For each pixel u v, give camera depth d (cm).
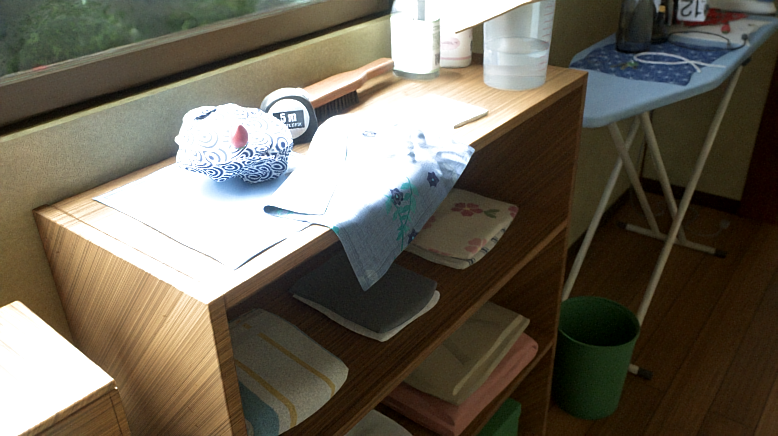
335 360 85.7
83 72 77.6
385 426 109.2
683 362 181.6
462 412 114.4
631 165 185.3
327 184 76.1
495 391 120.4
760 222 246.2
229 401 63.2
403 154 81.0
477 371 116.4
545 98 101.5
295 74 100.4
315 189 74.6
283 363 85.1
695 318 198.1
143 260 63.8
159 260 63.8
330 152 82.5
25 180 72.5
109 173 80.3
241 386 82.0
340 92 96.3
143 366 71.7
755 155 238.4
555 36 169.3
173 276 61.3
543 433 151.1
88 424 54.7
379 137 83.9
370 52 112.9
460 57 114.6
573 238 224.3
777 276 215.8
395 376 88.2
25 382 55.3
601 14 189.5
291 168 77.8
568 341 155.1
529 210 127.0
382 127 86.7
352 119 88.7
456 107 96.9
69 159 75.8
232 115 77.9
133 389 76.2
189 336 62.1
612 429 161.7
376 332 93.5
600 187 232.2
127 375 75.7
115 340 73.7
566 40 175.3
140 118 81.6
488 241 115.0
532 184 126.0
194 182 77.8
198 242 66.1
